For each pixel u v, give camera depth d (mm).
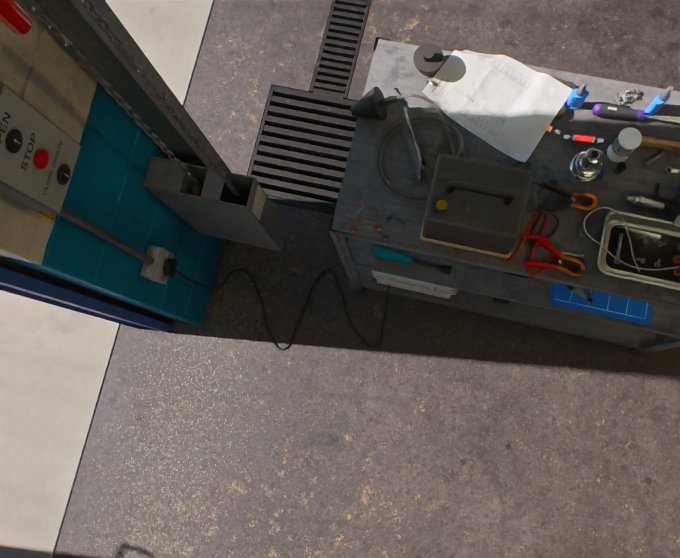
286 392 2390
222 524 2328
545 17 2556
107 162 1526
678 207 1485
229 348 2437
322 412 2366
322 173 2525
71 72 1315
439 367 2357
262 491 2336
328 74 2608
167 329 2425
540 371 2324
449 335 2374
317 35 2628
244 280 2477
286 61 2620
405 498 2289
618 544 2203
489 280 1907
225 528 2324
